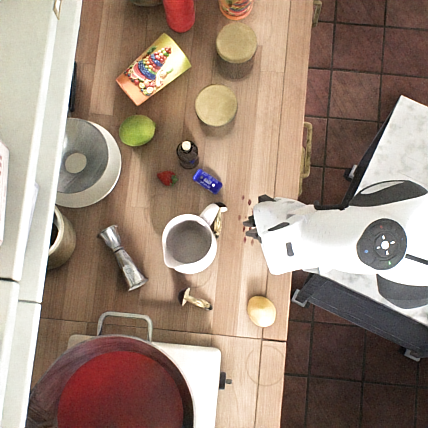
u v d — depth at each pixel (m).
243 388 1.448
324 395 2.323
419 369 2.333
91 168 1.479
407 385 2.327
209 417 1.379
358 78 2.500
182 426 1.321
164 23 1.578
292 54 1.564
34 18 0.770
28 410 1.254
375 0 2.545
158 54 1.487
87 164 1.492
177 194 1.515
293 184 1.516
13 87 0.757
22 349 1.009
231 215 1.506
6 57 0.763
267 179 1.518
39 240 1.035
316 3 1.750
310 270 1.189
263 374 1.452
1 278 0.727
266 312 1.448
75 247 1.498
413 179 1.701
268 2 1.584
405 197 1.102
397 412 2.312
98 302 1.479
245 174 1.520
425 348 2.086
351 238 1.048
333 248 1.078
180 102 1.548
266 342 1.462
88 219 1.508
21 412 0.996
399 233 1.049
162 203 1.512
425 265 1.117
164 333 1.467
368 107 2.482
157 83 1.500
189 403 1.272
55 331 1.470
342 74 2.502
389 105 2.482
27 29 0.768
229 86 1.553
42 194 1.046
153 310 1.475
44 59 0.763
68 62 1.079
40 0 0.773
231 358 1.458
